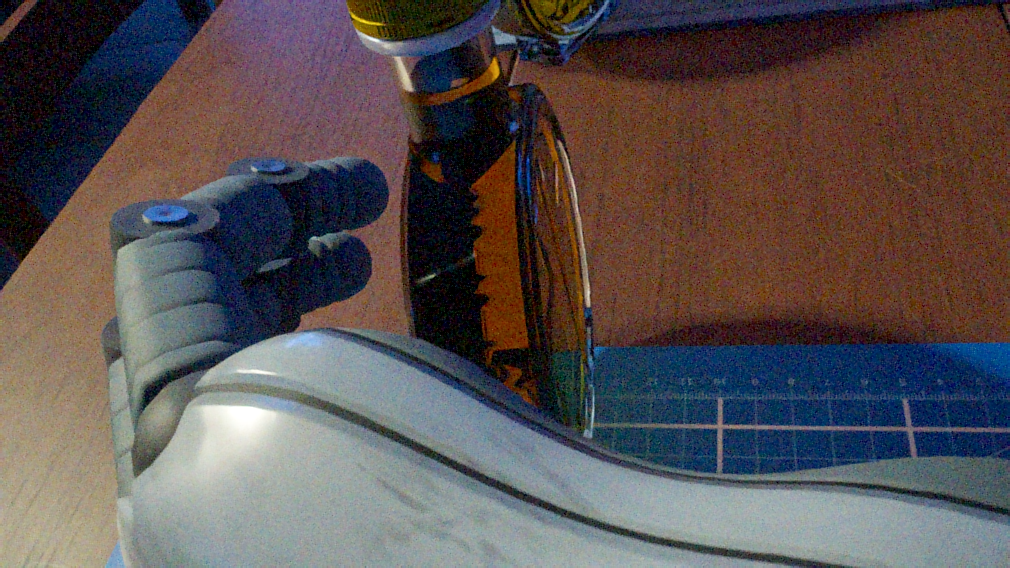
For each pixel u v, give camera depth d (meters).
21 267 0.389
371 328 0.310
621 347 0.275
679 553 0.051
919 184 0.299
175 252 0.094
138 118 0.464
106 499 0.282
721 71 0.372
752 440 0.241
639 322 0.284
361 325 0.312
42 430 0.312
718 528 0.052
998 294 0.259
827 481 0.054
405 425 0.060
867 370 0.248
